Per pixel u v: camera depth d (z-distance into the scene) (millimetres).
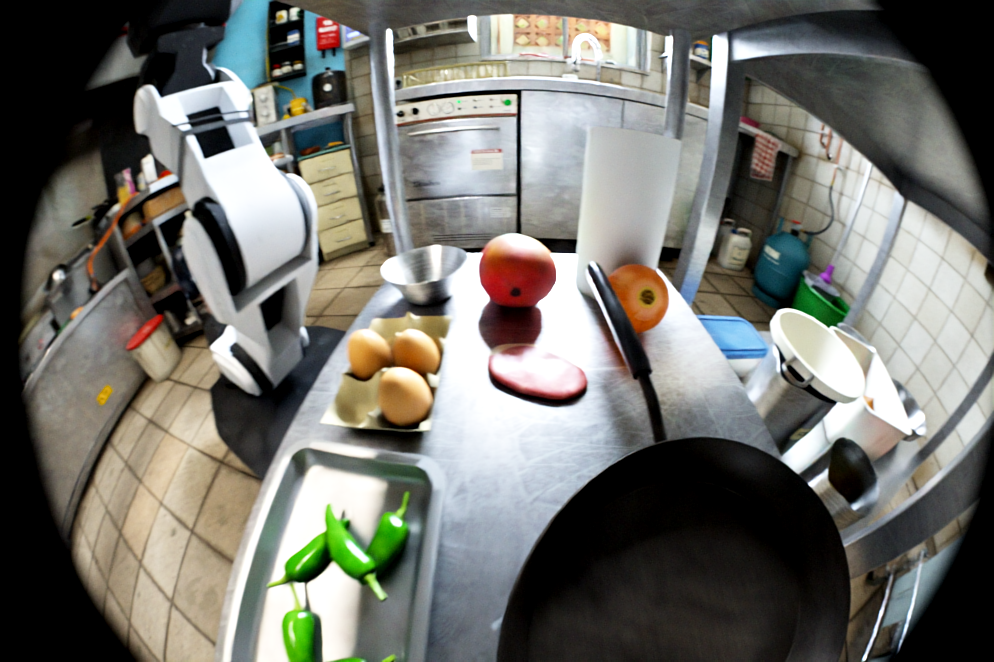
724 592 103
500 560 144
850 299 742
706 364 275
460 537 156
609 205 292
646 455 160
